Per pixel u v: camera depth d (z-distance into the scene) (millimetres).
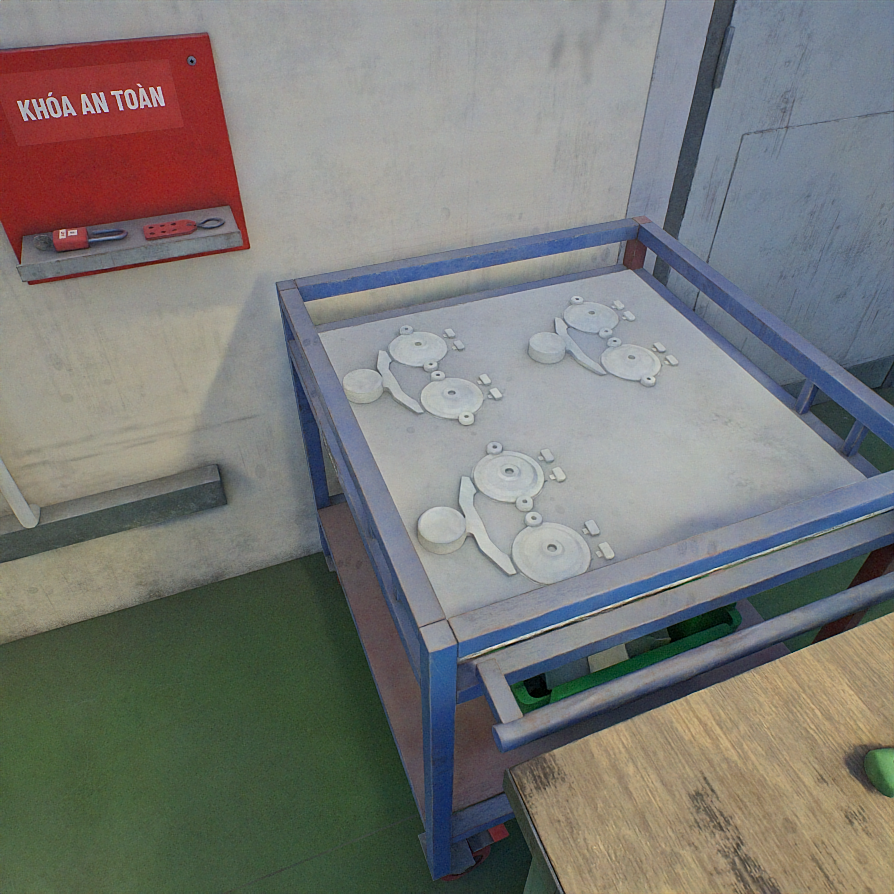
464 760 1120
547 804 558
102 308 1188
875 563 1005
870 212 1735
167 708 1489
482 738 1146
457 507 933
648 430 1047
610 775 575
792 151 1521
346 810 1347
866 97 1504
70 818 1331
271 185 1161
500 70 1178
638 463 996
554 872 526
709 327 1250
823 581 1745
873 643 666
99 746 1430
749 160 1493
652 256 1560
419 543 888
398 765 1410
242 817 1336
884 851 537
